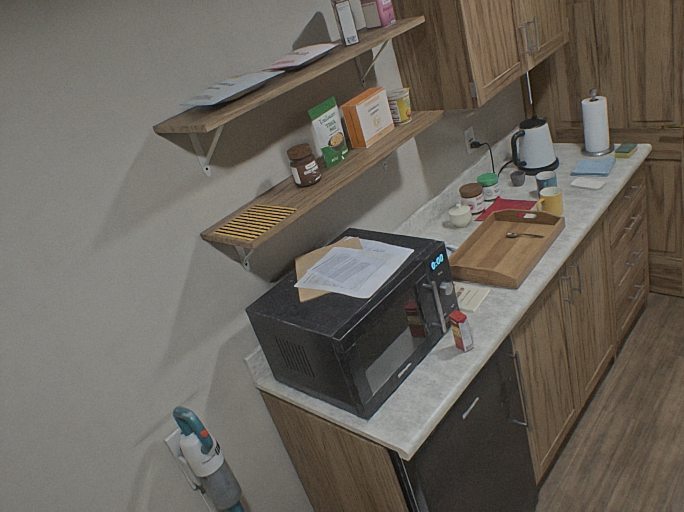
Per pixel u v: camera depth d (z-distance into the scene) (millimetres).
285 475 2028
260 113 1747
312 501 2097
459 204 2340
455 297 1803
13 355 1326
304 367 1637
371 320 1513
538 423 2128
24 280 1323
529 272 1951
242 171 1726
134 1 1424
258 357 1839
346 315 1515
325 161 1888
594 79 2714
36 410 1380
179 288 1622
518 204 2403
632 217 2596
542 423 2156
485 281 1967
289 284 1743
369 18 1868
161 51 1492
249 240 1503
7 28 1232
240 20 1653
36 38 1276
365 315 1495
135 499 1606
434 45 2033
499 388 1815
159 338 1596
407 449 1455
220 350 1753
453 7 1913
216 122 1360
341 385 1551
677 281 2949
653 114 2610
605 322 2525
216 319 1727
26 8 1254
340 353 1464
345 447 1668
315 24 1859
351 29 1727
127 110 1447
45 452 1408
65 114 1341
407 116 1993
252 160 1748
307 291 1669
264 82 1498
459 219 2331
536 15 2290
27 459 1379
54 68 1311
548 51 2389
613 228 2423
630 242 2612
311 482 2000
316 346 1526
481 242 2205
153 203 1531
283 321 1576
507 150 2835
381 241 1820
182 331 1647
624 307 2693
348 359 1466
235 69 1662
